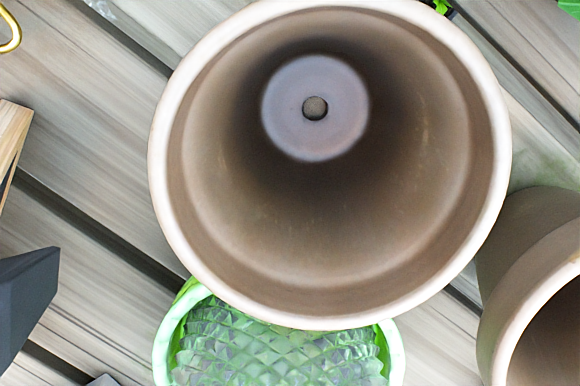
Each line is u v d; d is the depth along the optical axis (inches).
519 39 9.40
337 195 9.33
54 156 10.41
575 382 9.26
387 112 9.17
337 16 6.38
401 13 5.58
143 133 10.20
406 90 8.07
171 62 29.88
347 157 9.91
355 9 5.92
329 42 8.57
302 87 9.56
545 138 10.15
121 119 10.09
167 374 9.68
